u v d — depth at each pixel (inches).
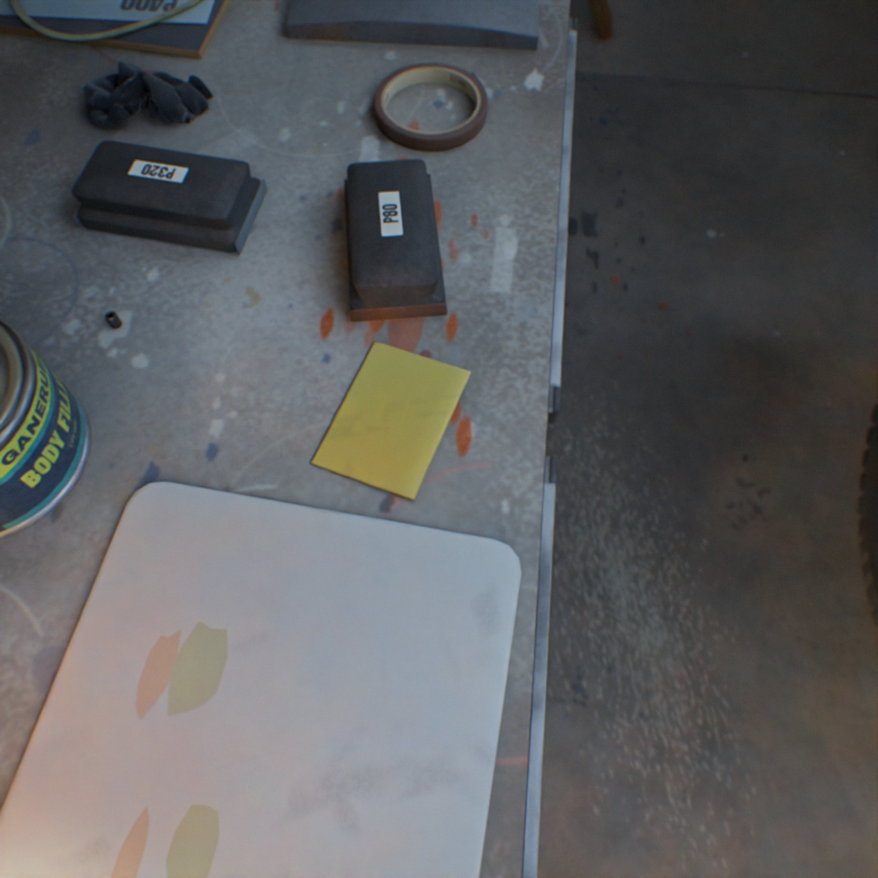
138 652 15.27
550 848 41.57
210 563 16.15
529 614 15.93
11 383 14.98
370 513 16.96
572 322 58.17
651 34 74.50
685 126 68.44
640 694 45.40
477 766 14.33
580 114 69.06
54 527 16.74
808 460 52.81
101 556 16.44
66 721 14.64
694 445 53.29
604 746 44.03
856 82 71.44
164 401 18.27
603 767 43.50
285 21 25.09
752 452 53.07
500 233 20.85
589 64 72.32
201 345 19.04
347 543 16.38
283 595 15.84
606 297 59.32
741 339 57.56
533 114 23.10
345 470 17.34
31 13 24.58
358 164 20.12
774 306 59.05
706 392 55.33
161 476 17.34
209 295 19.77
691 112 69.31
